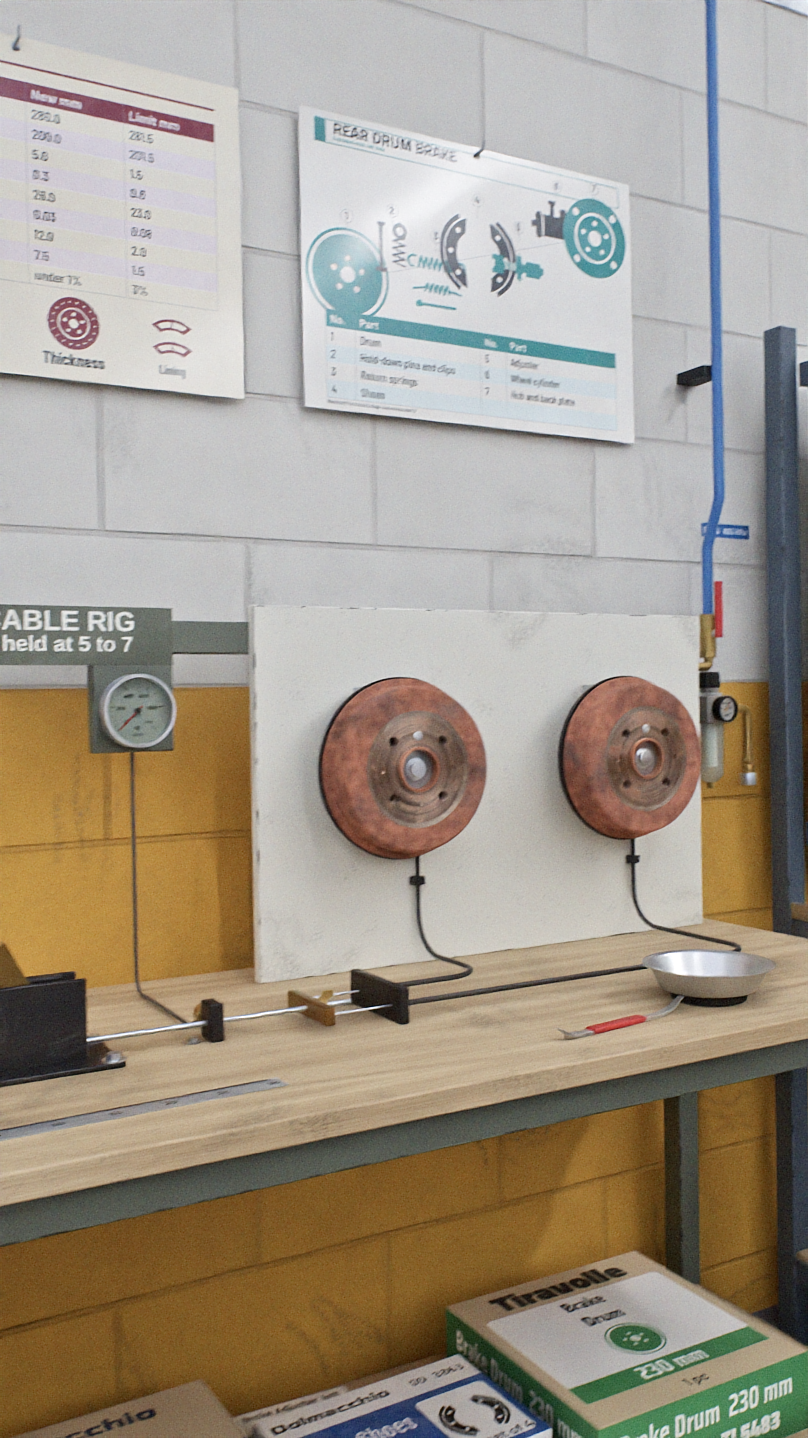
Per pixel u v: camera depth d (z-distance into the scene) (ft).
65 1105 3.557
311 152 5.654
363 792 4.953
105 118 5.187
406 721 5.052
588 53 6.486
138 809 5.294
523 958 5.487
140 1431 4.693
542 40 6.341
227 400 5.496
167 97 5.320
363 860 5.306
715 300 6.562
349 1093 3.621
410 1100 3.602
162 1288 5.341
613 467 6.561
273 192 5.607
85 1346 5.177
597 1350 5.221
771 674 6.905
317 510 5.711
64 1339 5.134
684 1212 6.447
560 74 6.397
